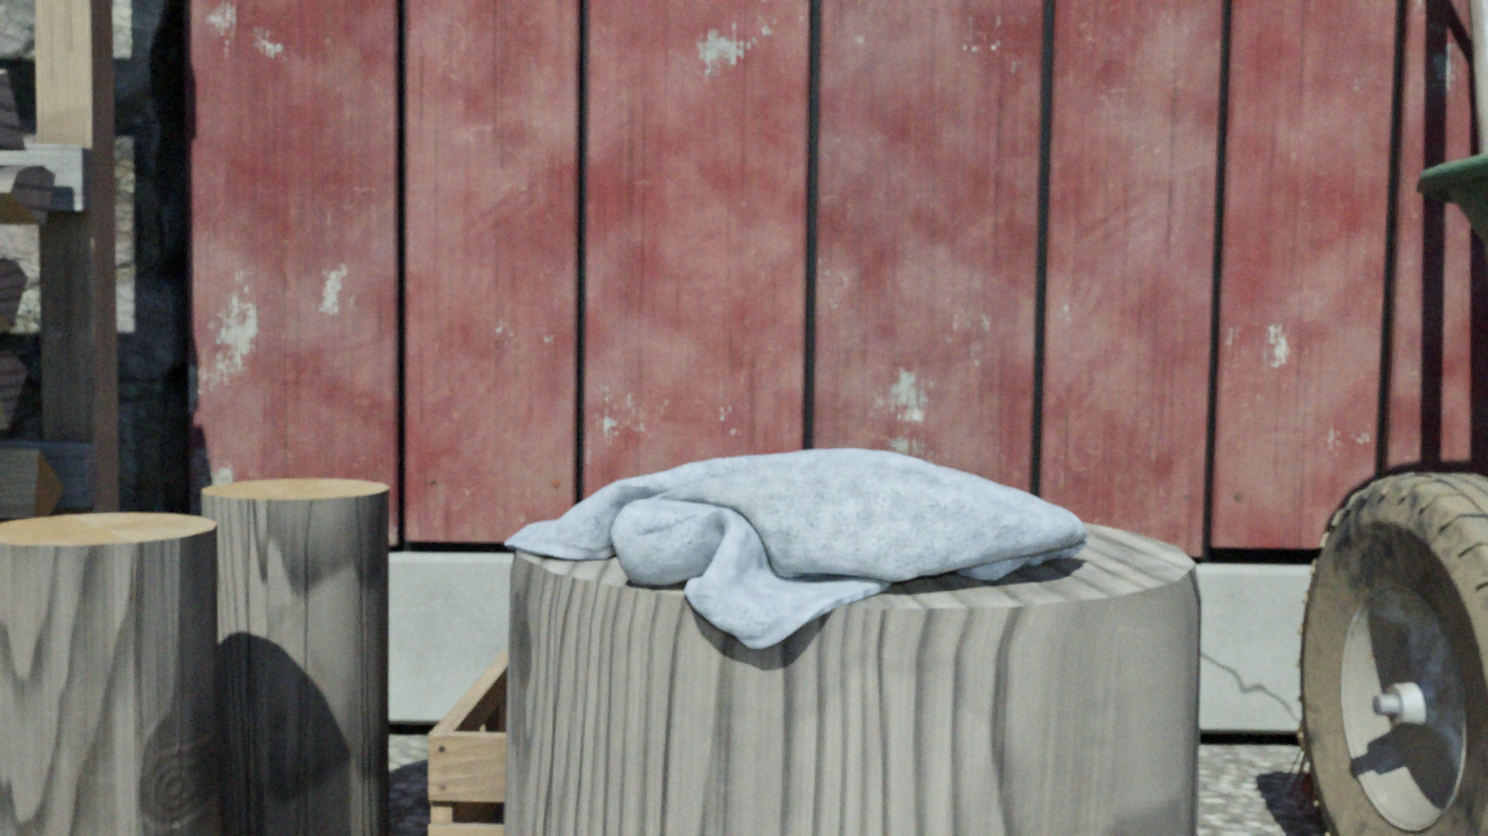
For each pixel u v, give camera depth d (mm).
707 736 649
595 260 1714
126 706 917
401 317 1736
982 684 638
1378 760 1242
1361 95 1711
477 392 1722
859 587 655
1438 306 1726
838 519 657
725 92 1703
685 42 1699
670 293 1717
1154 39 1704
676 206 1711
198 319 1712
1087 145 1711
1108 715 668
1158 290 1723
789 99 1704
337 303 1713
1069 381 1728
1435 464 1738
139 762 924
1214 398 1746
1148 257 1720
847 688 632
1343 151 1715
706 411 1727
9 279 1339
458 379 1721
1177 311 1725
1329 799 1284
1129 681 677
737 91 1703
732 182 1710
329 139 1700
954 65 1703
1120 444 1734
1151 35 1703
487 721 1427
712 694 647
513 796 758
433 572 1736
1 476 1433
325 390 1719
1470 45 1707
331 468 1725
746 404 1727
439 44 1694
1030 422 1731
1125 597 677
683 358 1722
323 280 1711
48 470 1462
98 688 909
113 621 910
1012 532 672
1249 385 1731
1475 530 1075
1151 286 1722
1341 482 1740
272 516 1146
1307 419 1735
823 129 1706
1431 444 1737
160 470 1722
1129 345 1726
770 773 639
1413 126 1712
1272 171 1715
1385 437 1748
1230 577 1750
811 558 656
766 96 1704
